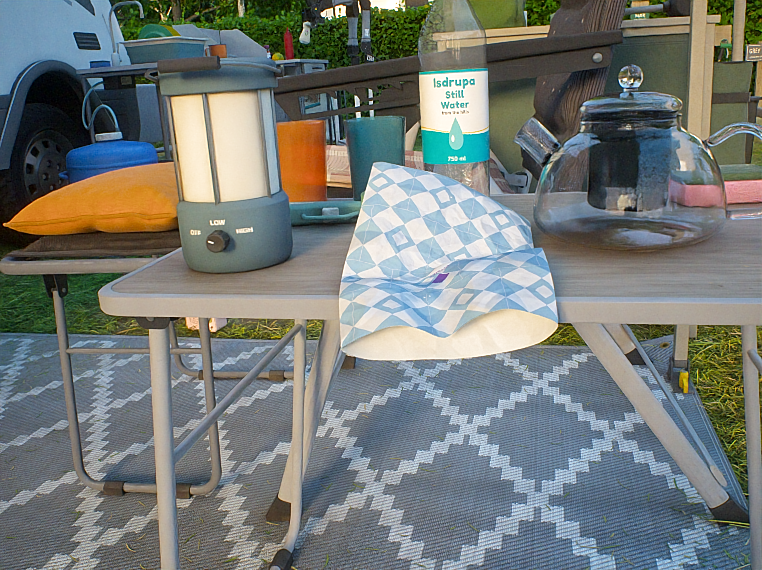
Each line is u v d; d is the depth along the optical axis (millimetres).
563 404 1407
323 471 1222
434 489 1145
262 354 1773
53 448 1355
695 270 503
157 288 546
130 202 1100
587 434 1284
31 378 1704
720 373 1507
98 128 3580
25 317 2153
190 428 1408
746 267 502
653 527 1013
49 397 1591
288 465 1063
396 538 1032
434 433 1327
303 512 1108
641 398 967
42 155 3254
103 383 1654
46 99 3713
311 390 1022
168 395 578
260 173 568
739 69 1619
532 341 445
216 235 547
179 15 33004
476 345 454
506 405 1417
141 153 2873
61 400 1573
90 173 2804
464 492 1132
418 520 1070
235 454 1298
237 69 532
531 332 448
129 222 1106
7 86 2933
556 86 1157
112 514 1131
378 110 895
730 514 998
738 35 1615
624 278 495
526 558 967
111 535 1077
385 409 1438
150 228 1115
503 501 1100
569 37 827
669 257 541
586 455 1215
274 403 1493
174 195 1102
